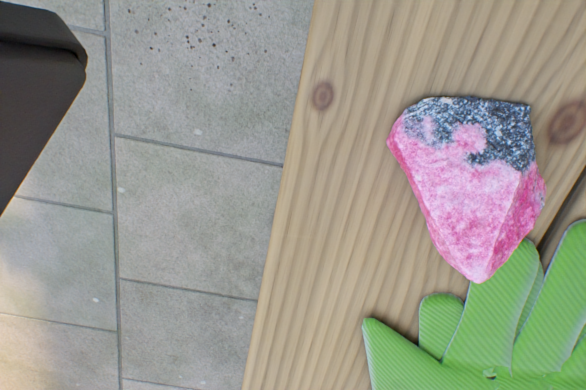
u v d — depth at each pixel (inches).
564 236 8.51
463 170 7.05
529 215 7.42
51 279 61.78
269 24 42.72
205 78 45.81
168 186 52.84
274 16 42.32
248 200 53.18
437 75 7.24
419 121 7.29
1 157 2.67
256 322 10.50
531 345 9.89
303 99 7.59
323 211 8.73
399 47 7.05
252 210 53.89
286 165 8.30
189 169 51.47
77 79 2.58
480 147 7.11
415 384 10.59
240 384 71.19
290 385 11.54
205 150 50.25
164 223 55.70
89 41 44.66
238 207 53.79
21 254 59.74
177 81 46.17
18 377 73.59
